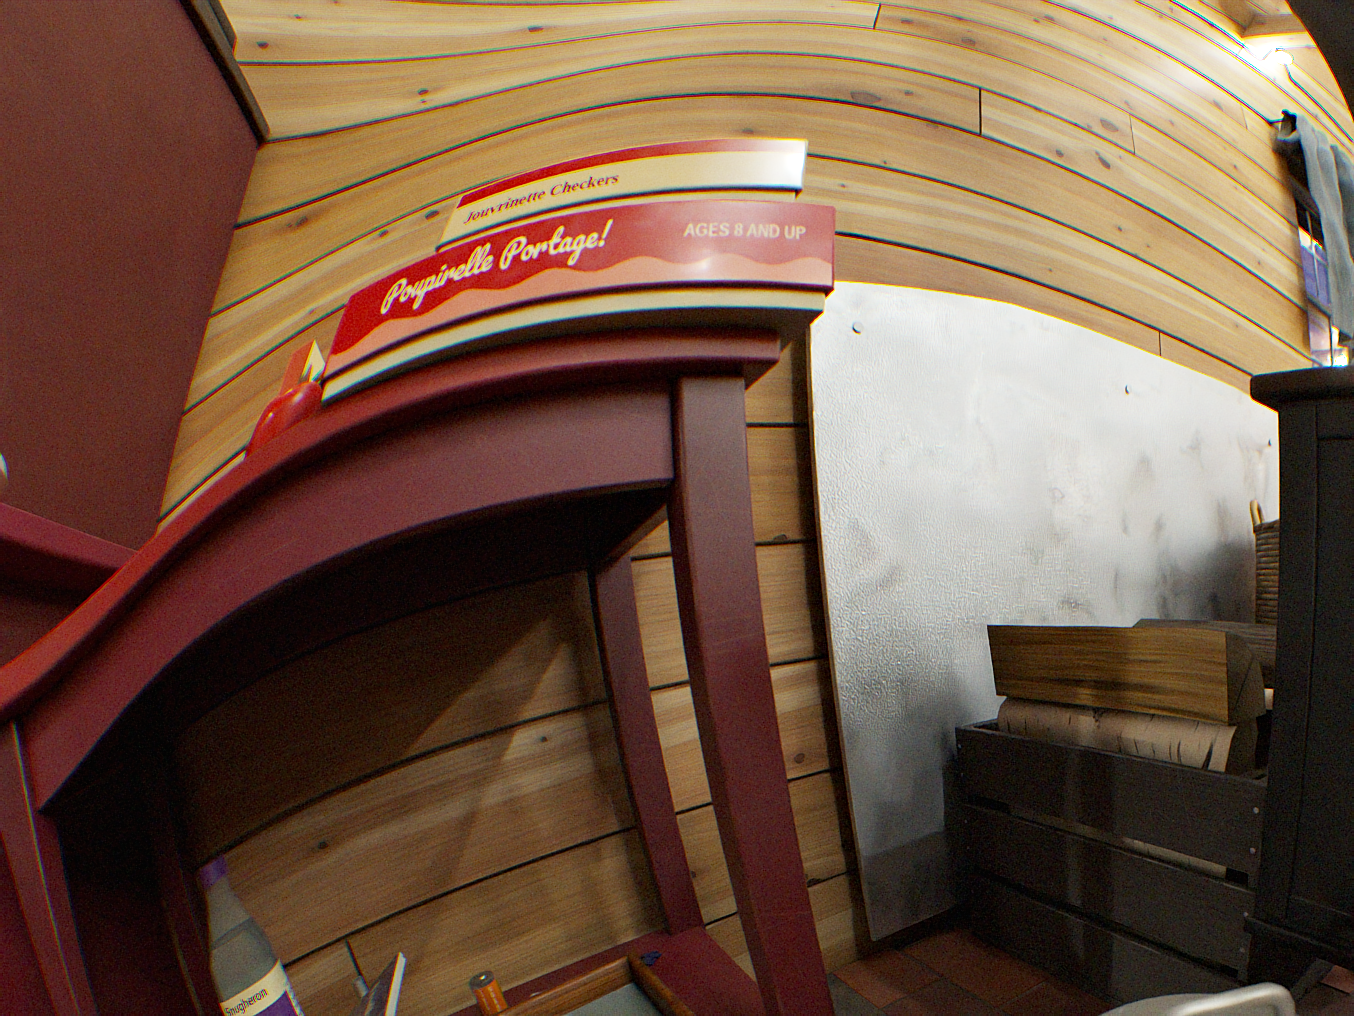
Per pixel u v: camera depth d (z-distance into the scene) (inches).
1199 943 25.74
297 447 3.80
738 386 10.28
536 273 5.45
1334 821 17.31
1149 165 28.55
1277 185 37.41
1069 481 33.28
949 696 32.68
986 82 18.23
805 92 13.39
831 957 34.35
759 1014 20.19
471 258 4.16
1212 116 28.92
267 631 10.14
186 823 9.47
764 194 8.68
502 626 18.63
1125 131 25.78
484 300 5.07
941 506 28.61
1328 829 17.52
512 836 21.33
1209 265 36.22
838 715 28.97
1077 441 32.67
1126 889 27.61
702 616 11.76
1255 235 38.11
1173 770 23.76
